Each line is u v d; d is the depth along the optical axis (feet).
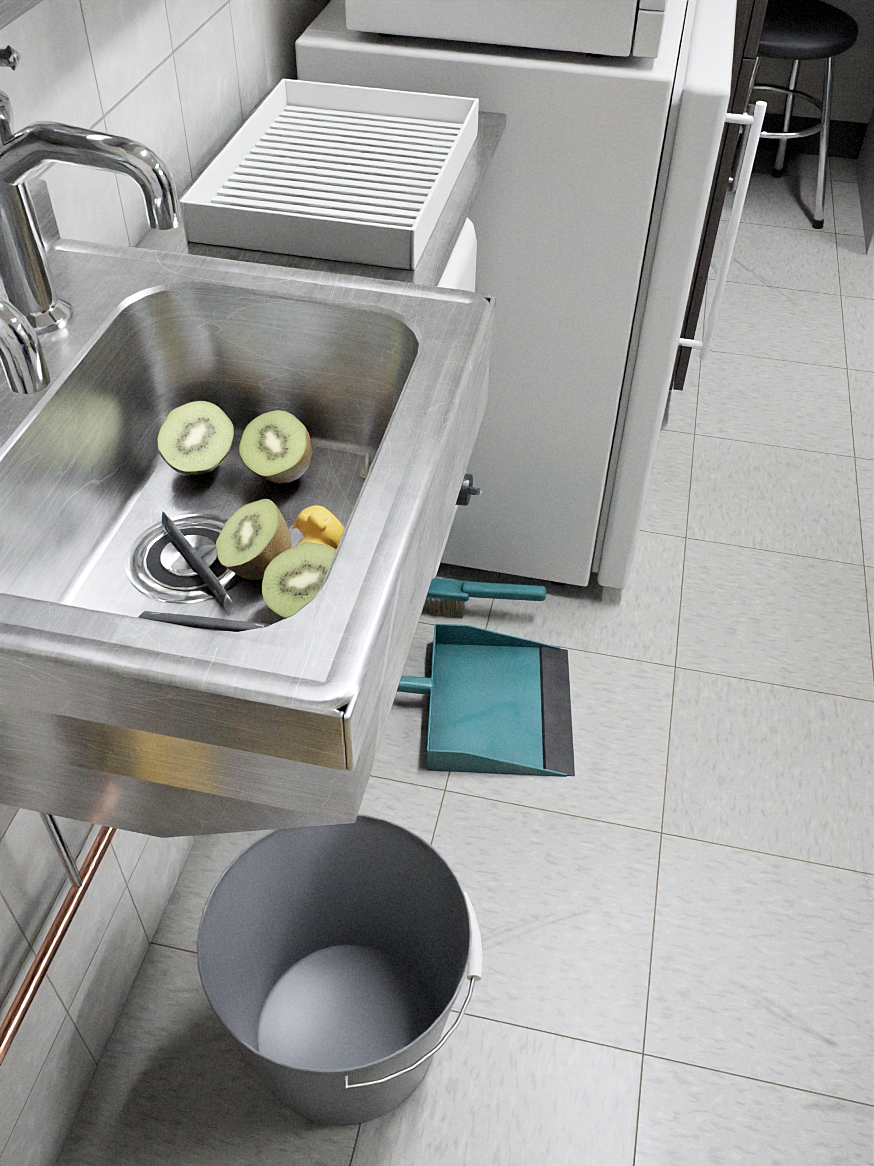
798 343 7.631
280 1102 3.988
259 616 2.374
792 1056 4.135
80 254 2.682
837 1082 4.070
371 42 4.037
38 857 3.304
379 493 2.060
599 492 5.248
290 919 4.176
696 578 5.956
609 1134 3.928
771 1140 3.922
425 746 5.130
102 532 2.533
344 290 2.581
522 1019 4.219
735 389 7.225
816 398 7.167
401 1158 3.861
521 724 5.213
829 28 7.828
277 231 3.173
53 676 1.787
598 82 3.905
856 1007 4.274
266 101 3.702
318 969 4.340
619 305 4.515
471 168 3.653
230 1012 3.772
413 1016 4.212
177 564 2.470
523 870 4.676
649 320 4.537
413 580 2.070
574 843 4.773
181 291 2.604
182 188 3.519
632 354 4.712
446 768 5.013
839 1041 4.178
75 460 2.393
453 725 5.206
